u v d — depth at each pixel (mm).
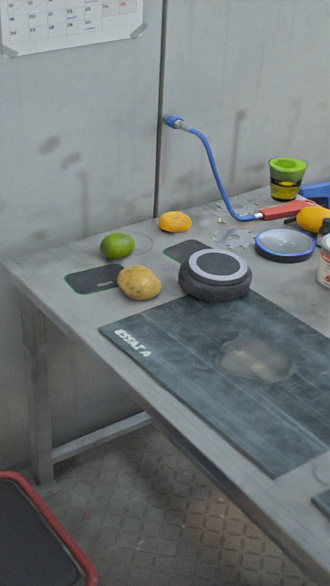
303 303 1663
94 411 2293
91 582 1838
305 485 1235
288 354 1503
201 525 2098
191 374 1451
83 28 1643
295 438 1312
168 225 1909
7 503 2013
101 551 2025
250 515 2002
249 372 1456
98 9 1639
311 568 1133
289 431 1326
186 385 1424
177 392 1408
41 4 1567
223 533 2077
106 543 2047
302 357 1496
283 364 1478
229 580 1955
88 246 1857
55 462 2167
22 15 1558
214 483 2106
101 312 1629
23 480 2102
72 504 2155
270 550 2032
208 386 1422
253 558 2011
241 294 1656
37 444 2083
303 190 2230
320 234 1842
